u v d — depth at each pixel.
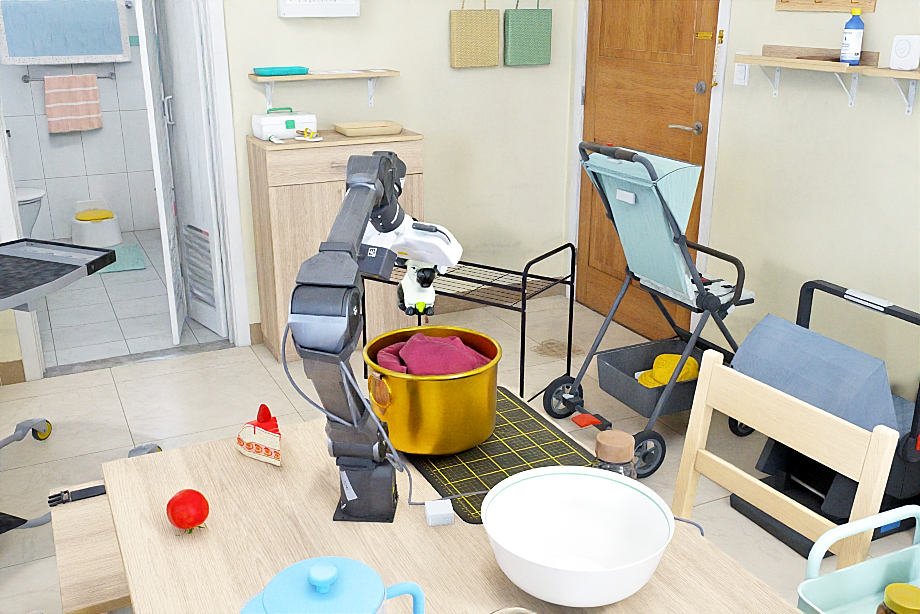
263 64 3.774
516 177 4.478
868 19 2.874
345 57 3.918
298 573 0.882
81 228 5.630
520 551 1.287
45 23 5.404
